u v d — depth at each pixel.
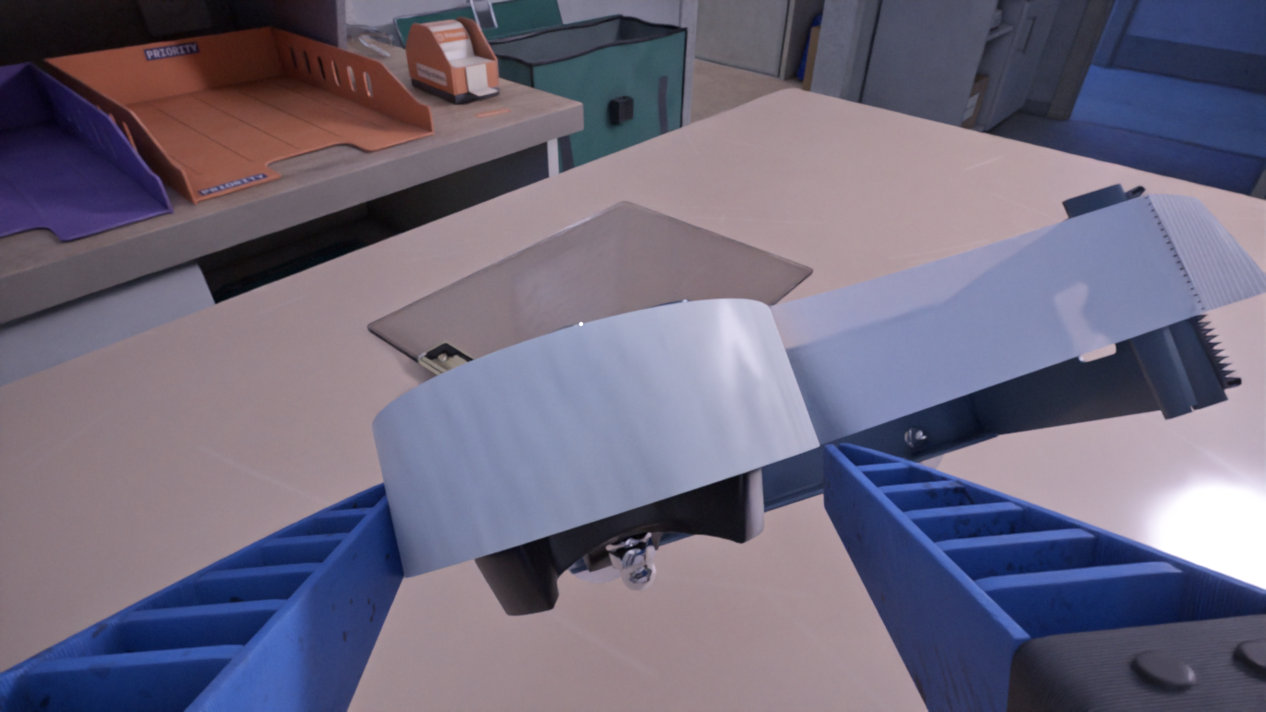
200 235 0.583
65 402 0.449
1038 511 0.093
